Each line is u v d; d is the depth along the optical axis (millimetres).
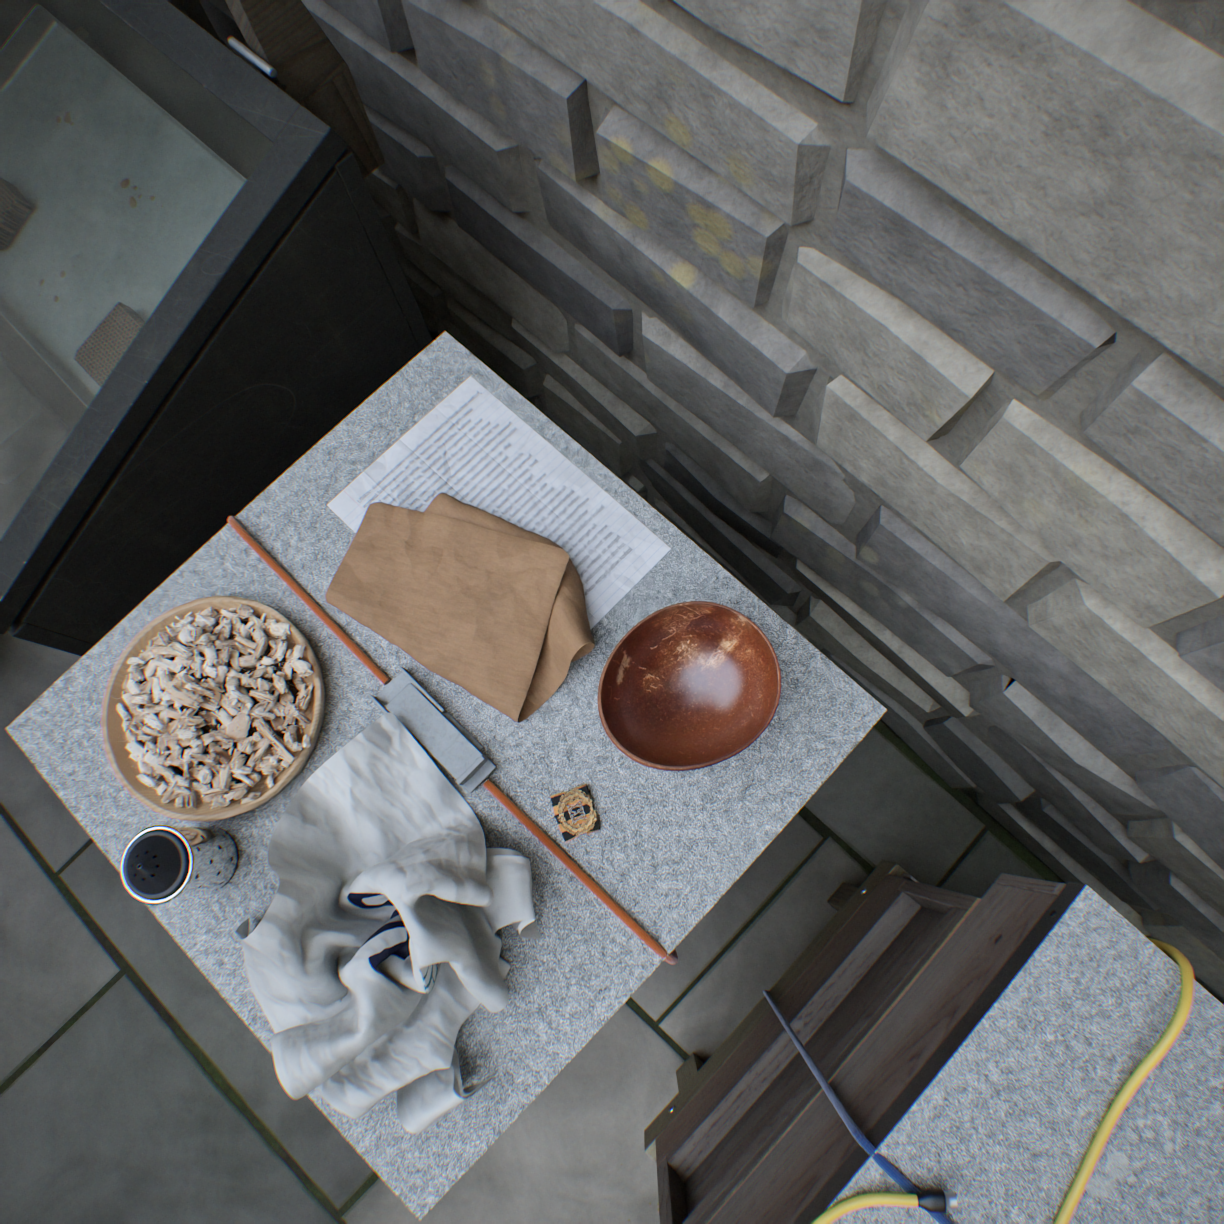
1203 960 1163
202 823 605
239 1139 1297
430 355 710
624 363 1113
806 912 1383
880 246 578
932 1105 543
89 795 612
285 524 670
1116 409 527
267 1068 1327
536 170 887
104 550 775
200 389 728
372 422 694
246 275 676
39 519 702
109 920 1395
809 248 662
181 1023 1347
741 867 590
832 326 702
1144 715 782
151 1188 1277
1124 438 542
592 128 750
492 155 891
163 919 586
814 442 908
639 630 588
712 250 737
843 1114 589
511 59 724
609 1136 1291
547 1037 561
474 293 1338
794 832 1419
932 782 1437
